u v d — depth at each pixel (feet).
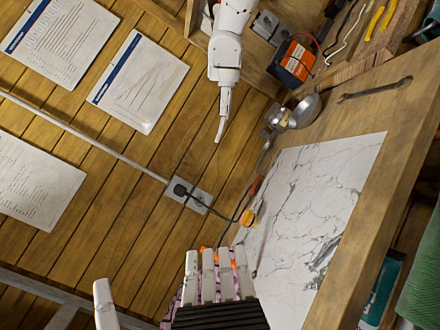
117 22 2.388
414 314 0.809
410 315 0.811
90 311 2.231
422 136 1.029
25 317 2.290
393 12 1.585
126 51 2.408
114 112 2.367
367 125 1.340
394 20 1.554
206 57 2.660
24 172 2.152
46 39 2.219
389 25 1.577
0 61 2.143
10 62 2.163
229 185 2.702
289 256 1.347
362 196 1.109
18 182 2.139
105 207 2.354
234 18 1.502
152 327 2.344
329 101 1.909
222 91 2.028
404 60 1.350
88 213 2.311
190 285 0.731
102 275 2.332
